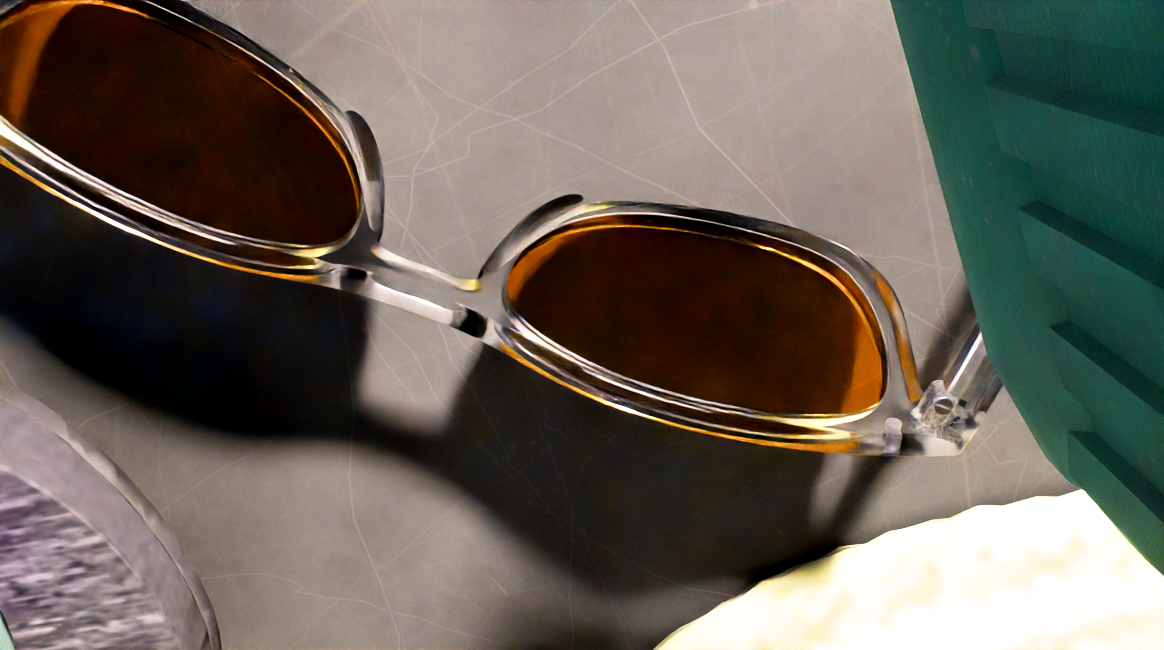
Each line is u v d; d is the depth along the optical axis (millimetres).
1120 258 51
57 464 213
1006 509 234
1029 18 52
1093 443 64
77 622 220
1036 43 55
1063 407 65
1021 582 235
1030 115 56
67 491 210
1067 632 235
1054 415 67
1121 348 56
